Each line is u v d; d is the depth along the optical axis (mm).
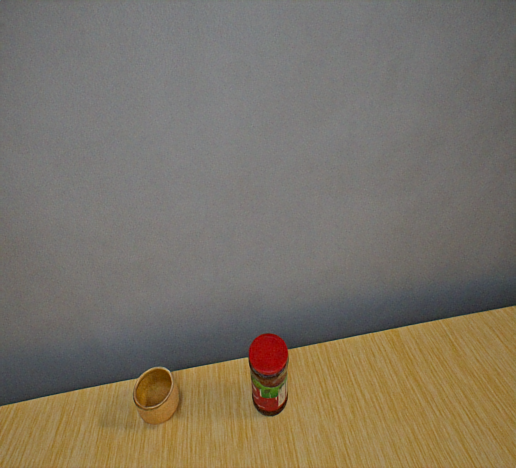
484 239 755
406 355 700
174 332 770
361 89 517
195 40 445
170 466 564
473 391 639
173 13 424
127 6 413
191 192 573
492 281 848
